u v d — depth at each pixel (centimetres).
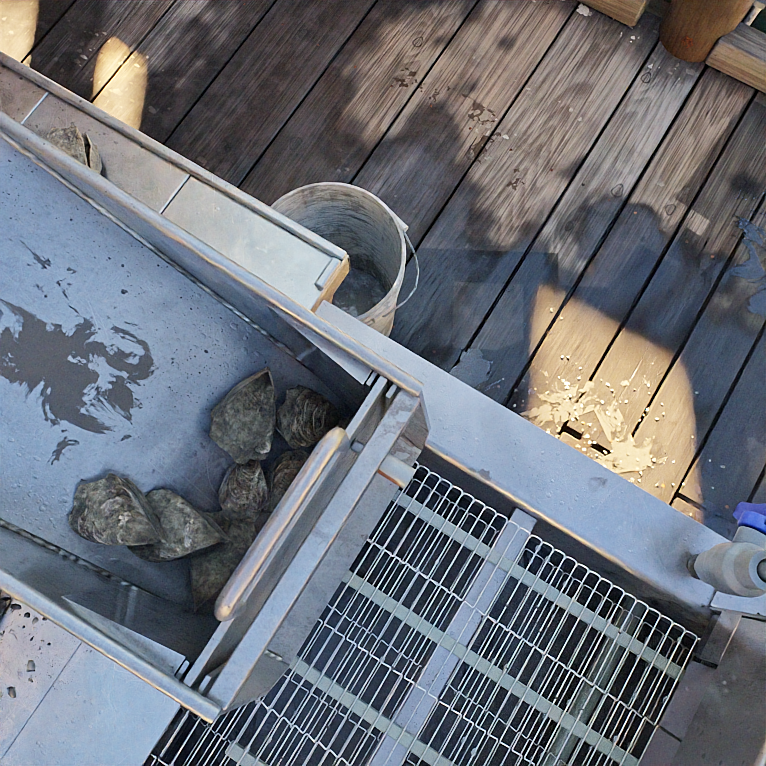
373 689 86.2
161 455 54.2
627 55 183.1
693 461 158.5
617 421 159.2
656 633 86.9
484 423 67.1
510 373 162.5
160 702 61.6
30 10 189.0
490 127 178.4
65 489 51.1
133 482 53.4
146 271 52.3
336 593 89.3
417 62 183.4
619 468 156.6
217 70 183.6
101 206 50.0
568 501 65.2
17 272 48.1
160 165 74.4
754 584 51.7
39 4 189.4
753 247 169.1
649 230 170.8
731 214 171.6
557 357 163.3
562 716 61.5
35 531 50.4
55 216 48.9
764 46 172.7
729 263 168.7
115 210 48.5
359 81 182.2
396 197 173.9
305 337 47.2
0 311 47.8
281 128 179.7
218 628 41.5
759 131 177.1
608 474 65.8
